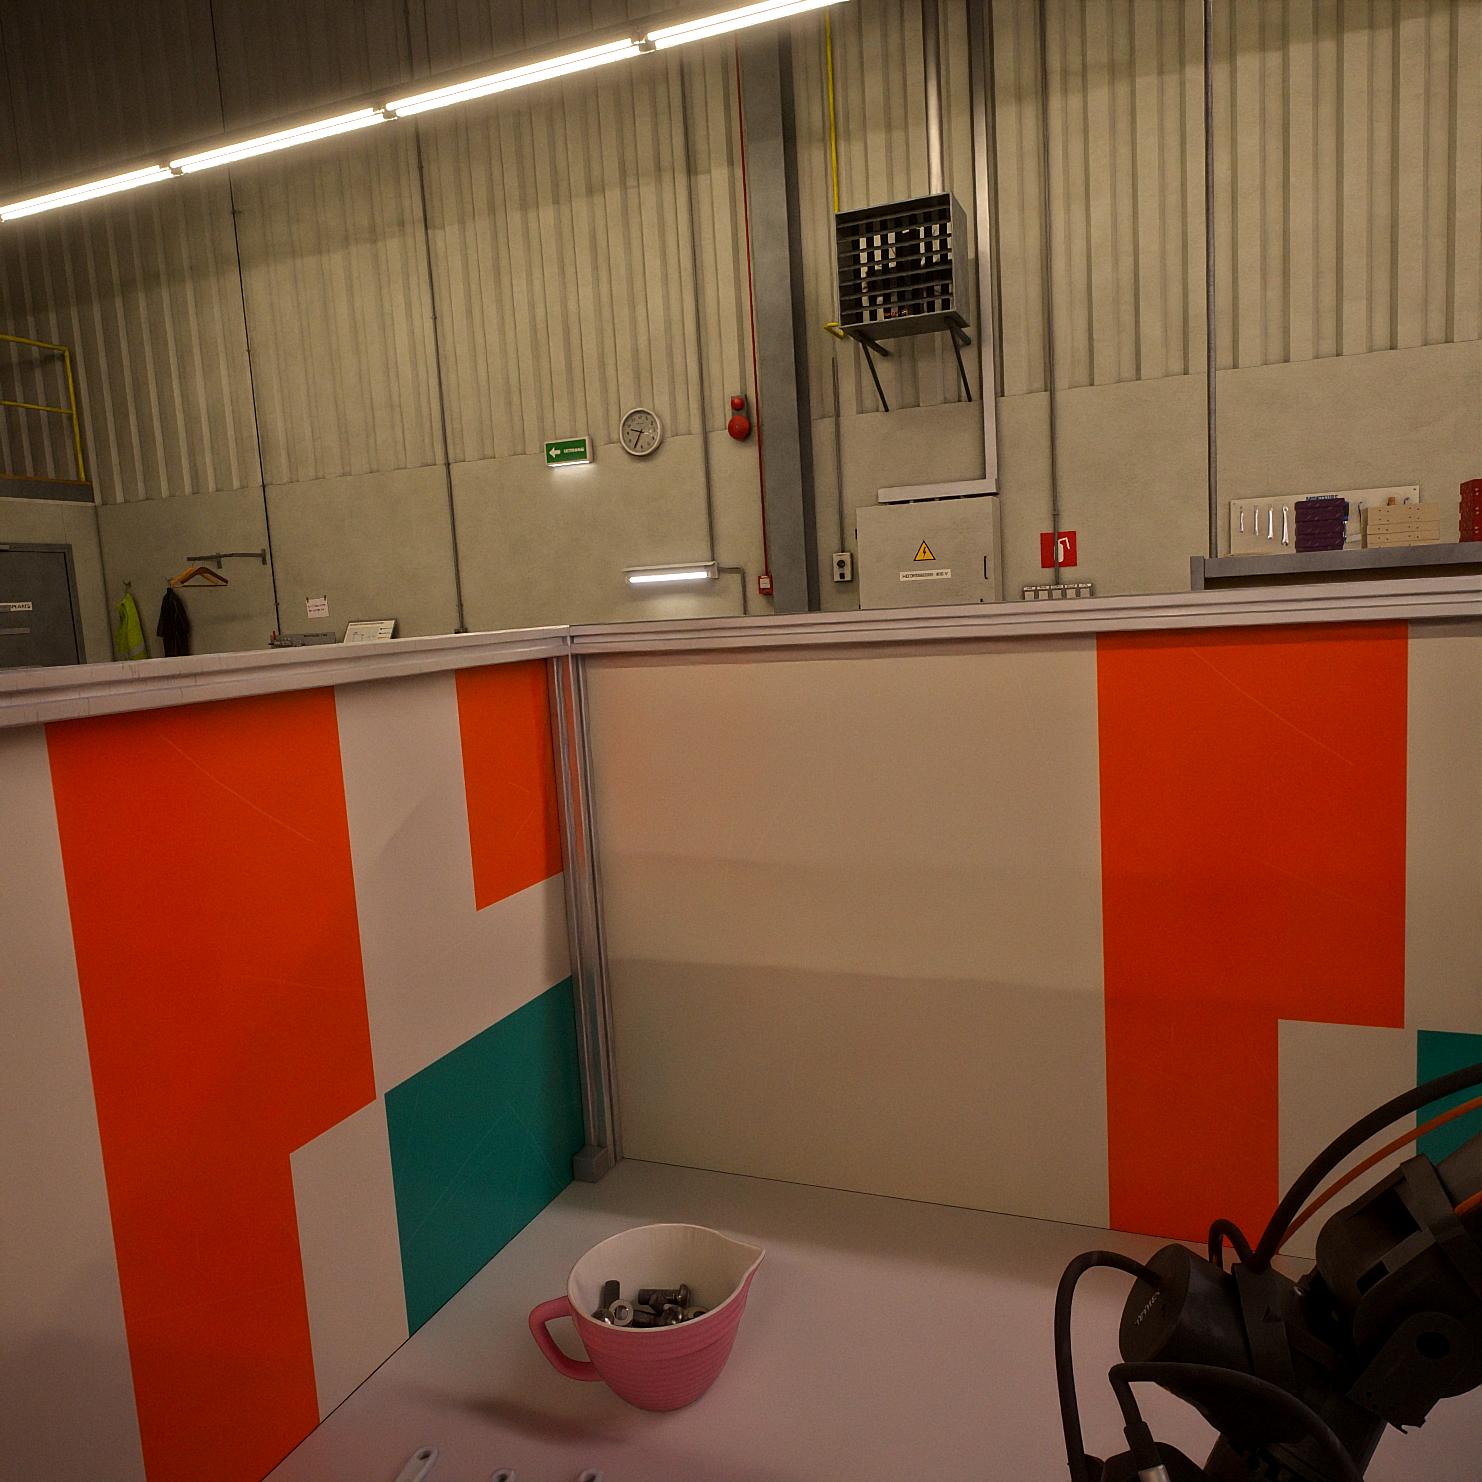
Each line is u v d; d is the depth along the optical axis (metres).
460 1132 1.023
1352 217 5.794
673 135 7.052
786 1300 0.975
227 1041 0.782
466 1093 1.032
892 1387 0.861
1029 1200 1.078
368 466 8.260
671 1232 0.940
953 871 1.063
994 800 1.040
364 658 0.880
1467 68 5.536
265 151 6.385
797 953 1.134
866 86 6.588
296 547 8.561
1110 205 6.200
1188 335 6.146
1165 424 6.244
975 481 6.531
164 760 0.737
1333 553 3.402
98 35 8.603
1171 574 6.335
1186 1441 0.790
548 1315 0.849
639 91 7.095
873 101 6.585
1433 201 5.689
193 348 8.671
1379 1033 0.945
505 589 7.937
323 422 8.317
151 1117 0.725
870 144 6.623
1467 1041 0.921
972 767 1.043
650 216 7.178
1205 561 3.534
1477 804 0.896
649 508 7.450
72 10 8.663
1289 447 6.037
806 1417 0.835
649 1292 0.922
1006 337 6.489
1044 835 1.027
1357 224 5.790
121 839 0.707
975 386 6.588
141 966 0.719
